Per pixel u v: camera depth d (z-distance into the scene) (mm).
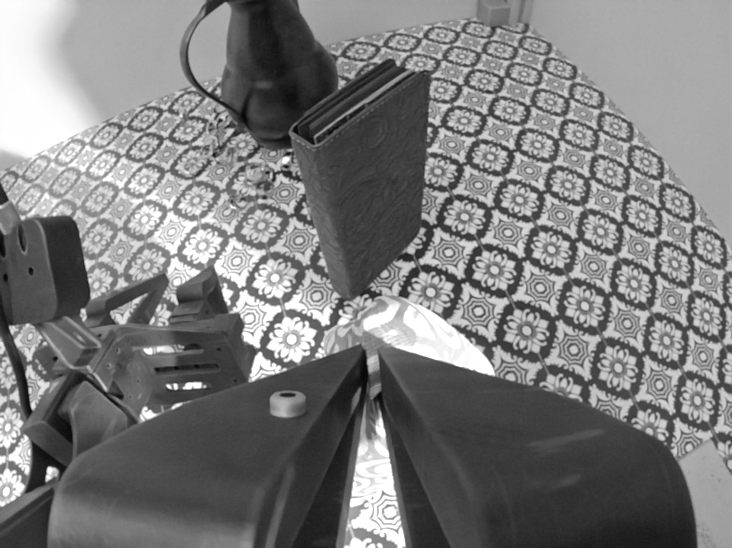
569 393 328
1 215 150
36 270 156
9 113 467
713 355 327
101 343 195
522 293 375
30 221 153
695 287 362
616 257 385
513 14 576
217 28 504
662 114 419
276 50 372
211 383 235
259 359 363
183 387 354
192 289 250
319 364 79
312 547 60
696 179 402
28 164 530
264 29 357
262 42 364
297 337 370
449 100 505
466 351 124
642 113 451
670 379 322
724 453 284
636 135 466
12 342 163
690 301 355
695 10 324
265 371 357
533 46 564
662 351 336
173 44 498
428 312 115
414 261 398
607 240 395
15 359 166
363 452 114
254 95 400
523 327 360
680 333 341
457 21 604
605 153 452
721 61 319
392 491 304
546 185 432
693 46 340
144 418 342
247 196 451
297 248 414
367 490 160
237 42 368
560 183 433
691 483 270
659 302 359
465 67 539
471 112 493
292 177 459
